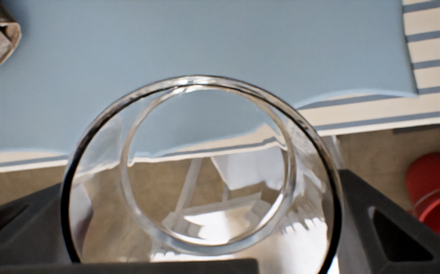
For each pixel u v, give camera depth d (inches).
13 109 13.77
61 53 12.46
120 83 12.79
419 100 12.04
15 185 63.10
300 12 11.03
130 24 11.73
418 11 10.71
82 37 12.11
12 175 62.05
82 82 12.92
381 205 4.39
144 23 11.67
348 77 11.84
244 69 12.08
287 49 11.61
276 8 11.04
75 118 13.68
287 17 11.14
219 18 11.36
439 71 11.51
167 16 11.49
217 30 11.55
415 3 10.62
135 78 12.64
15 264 3.57
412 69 11.50
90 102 13.29
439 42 11.08
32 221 3.90
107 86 12.90
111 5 11.50
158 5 11.35
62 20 11.89
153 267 2.85
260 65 11.96
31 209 4.15
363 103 12.28
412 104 12.13
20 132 14.22
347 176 4.77
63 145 14.32
